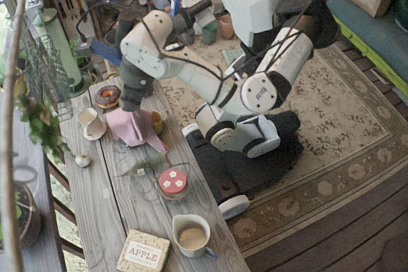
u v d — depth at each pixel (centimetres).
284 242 149.9
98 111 100.3
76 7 212.5
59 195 256.2
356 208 160.0
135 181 84.7
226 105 59.1
